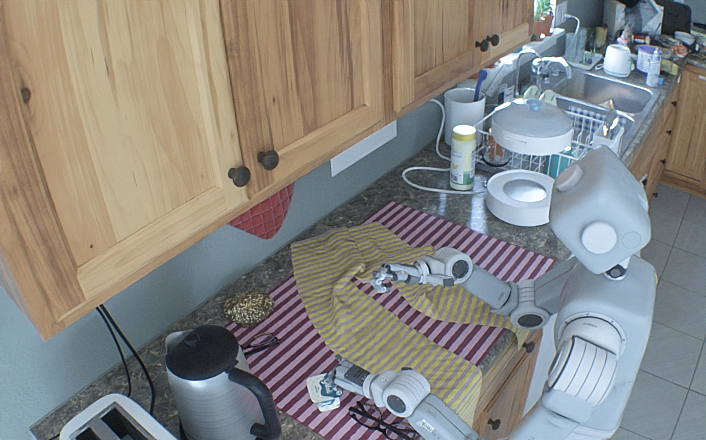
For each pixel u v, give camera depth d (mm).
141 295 1179
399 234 1534
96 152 654
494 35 1345
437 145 1859
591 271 753
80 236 670
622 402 829
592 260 736
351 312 1285
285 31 842
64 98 594
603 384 704
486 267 1400
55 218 626
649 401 2047
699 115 2995
